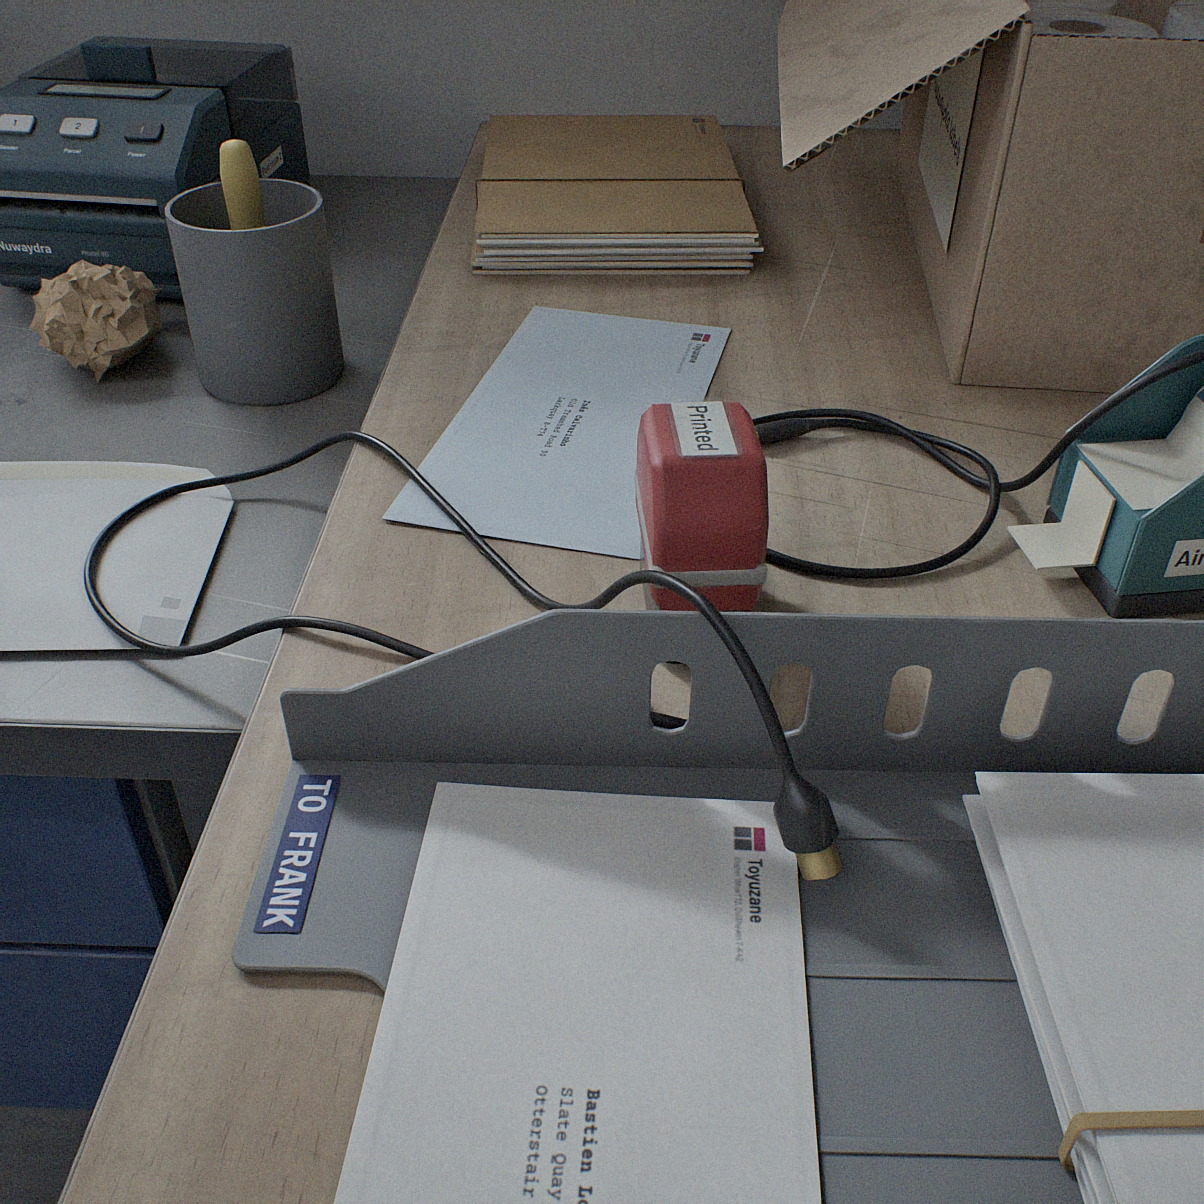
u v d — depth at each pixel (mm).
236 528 570
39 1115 1141
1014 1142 288
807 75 637
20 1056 636
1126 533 438
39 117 729
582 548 488
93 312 659
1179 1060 287
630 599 463
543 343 634
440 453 544
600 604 406
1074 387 599
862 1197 279
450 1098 295
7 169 719
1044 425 573
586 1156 284
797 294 691
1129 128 524
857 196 820
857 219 786
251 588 533
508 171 775
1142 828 345
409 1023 311
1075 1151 281
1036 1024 307
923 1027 314
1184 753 380
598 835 362
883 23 623
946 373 614
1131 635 352
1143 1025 295
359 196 927
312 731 381
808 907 344
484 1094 296
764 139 918
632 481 528
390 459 543
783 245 749
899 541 496
